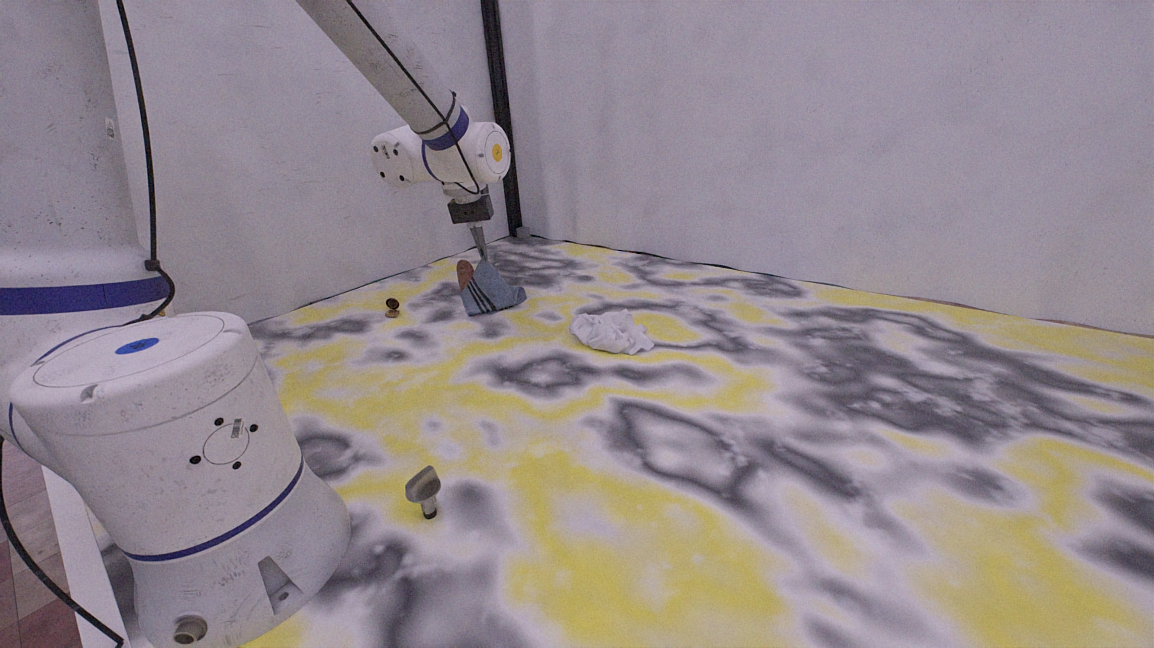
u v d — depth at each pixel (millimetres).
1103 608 416
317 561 474
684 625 424
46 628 1364
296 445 486
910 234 992
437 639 425
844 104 979
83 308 436
